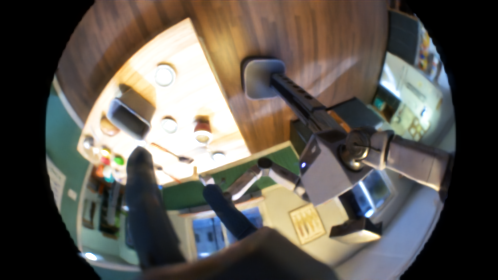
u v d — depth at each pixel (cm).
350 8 61.3
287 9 75.6
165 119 50.0
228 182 221.6
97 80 53.3
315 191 44.5
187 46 31.6
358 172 27.6
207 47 93.4
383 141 16.8
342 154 30.8
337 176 31.7
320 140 39.9
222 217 11.2
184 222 181.8
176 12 56.1
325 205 150.2
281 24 89.1
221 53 102.1
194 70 39.2
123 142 48.2
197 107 51.4
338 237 26.3
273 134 218.1
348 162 28.4
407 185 85.5
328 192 36.2
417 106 73.0
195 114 53.7
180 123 54.5
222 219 11.0
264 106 167.1
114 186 131.2
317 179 42.8
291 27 92.4
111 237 104.6
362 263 44.7
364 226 18.3
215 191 13.1
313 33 98.7
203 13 66.3
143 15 41.5
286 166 213.4
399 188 96.2
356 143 25.0
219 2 61.6
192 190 226.0
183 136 60.9
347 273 46.1
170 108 47.0
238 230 9.9
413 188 68.9
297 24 89.8
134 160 5.1
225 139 71.6
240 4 67.4
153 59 29.7
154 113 45.5
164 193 233.8
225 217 11.1
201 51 34.8
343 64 136.6
